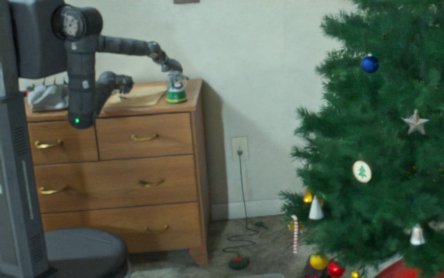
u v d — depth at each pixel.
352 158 2.618
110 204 2.756
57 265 2.380
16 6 2.183
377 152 2.188
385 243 2.274
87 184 2.724
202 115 3.187
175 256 2.967
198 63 3.174
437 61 2.304
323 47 3.275
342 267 2.194
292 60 3.257
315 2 3.228
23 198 2.217
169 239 2.831
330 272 2.203
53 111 2.693
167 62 2.934
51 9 2.215
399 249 2.242
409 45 2.249
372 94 2.294
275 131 3.303
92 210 2.749
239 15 3.171
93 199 2.739
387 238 2.345
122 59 3.103
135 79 3.131
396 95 2.220
